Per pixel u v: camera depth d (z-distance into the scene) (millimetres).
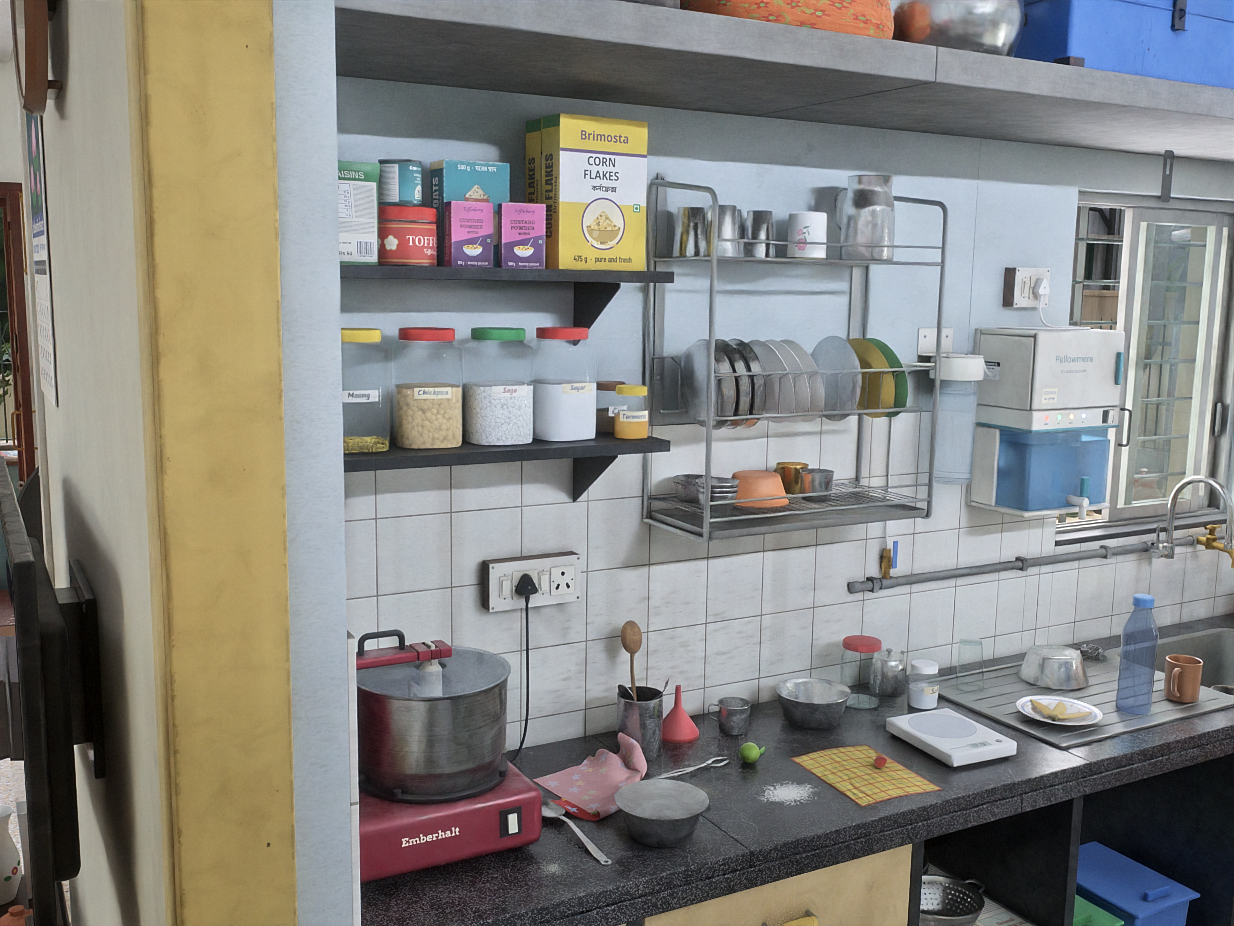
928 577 2948
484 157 2274
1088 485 2863
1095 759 2479
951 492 2978
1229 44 2570
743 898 2088
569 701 2528
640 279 2218
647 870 1982
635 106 2412
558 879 1948
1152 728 2659
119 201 991
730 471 2644
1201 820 2883
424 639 2347
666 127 2453
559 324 2400
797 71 1994
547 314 2384
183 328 868
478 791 1979
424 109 2204
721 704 2623
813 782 2342
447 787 1960
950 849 2814
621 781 2298
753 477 2483
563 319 2403
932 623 3011
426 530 2316
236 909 950
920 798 2277
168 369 867
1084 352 2853
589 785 2305
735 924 2087
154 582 910
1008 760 2466
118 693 1239
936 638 3025
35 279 1935
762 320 2638
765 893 2111
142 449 960
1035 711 2724
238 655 921
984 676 2985
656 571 2587
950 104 2332
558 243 2172
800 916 2159
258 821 948
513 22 1690
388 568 2289
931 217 2830
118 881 1366
